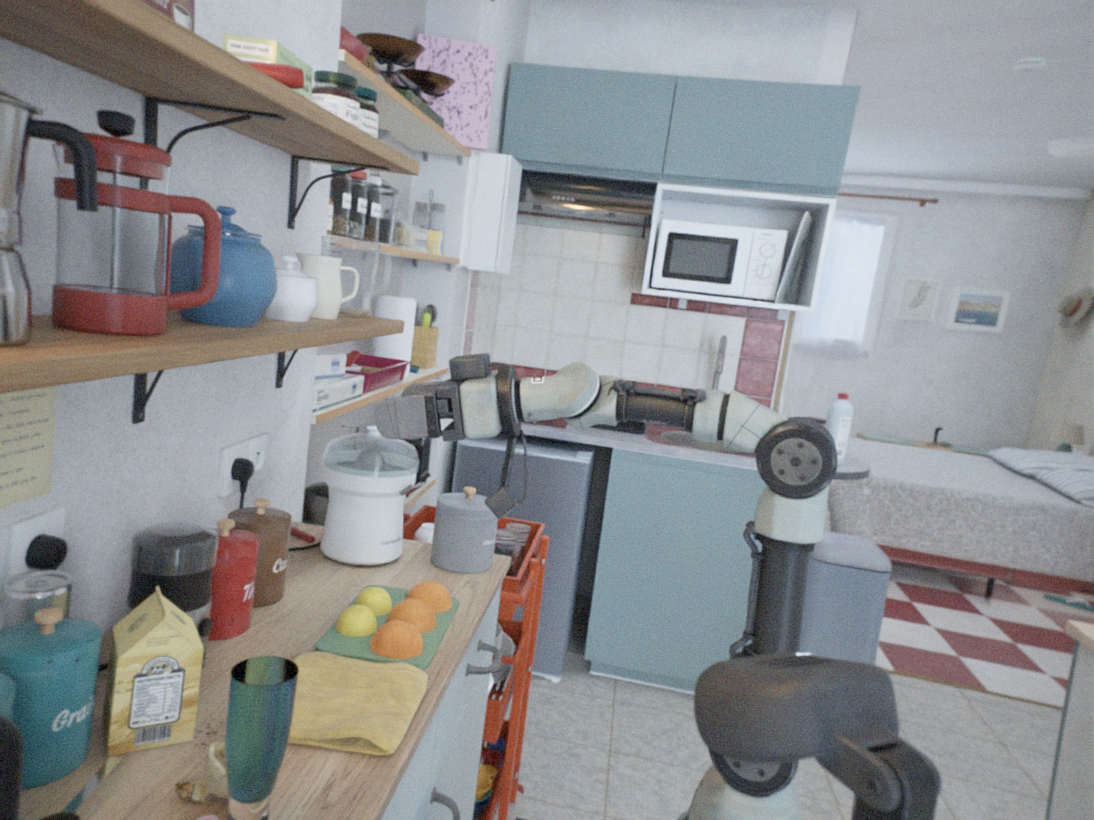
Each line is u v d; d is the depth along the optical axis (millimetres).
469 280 3172
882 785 409
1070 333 7002
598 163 3270
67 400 1061
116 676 928
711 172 3212
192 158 1252
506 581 1950
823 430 764
